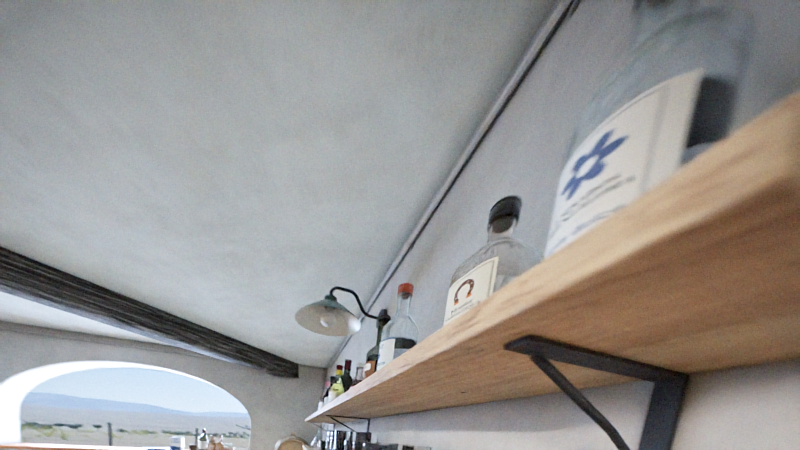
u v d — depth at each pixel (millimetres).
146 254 977
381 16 387
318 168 616
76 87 494
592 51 308
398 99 480
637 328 138
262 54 434
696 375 208
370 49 421
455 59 425
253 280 1103
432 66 435
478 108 486
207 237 867
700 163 73
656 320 129
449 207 590
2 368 1844
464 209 533
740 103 197
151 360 2099
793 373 168
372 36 407
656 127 137
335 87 470
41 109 534
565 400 306
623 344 160
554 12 343
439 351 197
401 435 741
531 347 165
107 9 397
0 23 419
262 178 650
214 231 838
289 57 436
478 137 486
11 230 896
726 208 69
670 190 78
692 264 89
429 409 577
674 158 135
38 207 788
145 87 487
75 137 583
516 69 424
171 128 553
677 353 168
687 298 109
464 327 169
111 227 851
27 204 780
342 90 473
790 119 60
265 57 437
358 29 401
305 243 865
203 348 1689
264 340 1847
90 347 1973
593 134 158
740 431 185
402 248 850
